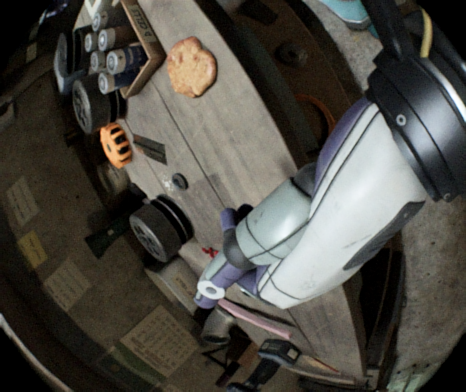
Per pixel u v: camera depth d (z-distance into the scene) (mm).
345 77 721
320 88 659
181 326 630
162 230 356
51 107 439
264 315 455
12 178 339
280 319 421
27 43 274
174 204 396
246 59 193
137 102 309
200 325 659
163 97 268
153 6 182
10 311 170
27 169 382
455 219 623
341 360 389
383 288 642
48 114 432
